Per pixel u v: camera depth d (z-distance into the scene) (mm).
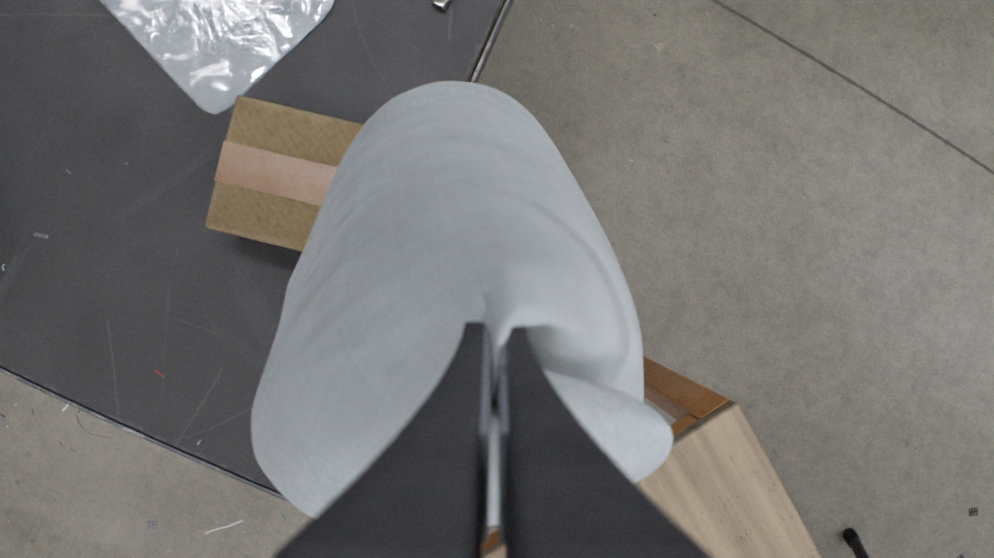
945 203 1420
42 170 501
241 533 1357
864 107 1406
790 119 1397
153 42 503
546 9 1367
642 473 191
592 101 1375
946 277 1424
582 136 1376
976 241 1426
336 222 256
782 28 1393
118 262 505
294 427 204
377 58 512
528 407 114
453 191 207
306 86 510
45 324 503
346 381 185
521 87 1367
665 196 1387
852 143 1406
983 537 1443
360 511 90
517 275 153
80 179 502
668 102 1383
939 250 1421
